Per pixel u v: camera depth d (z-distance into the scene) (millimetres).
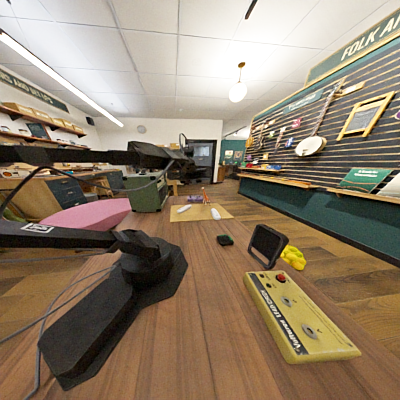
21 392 147
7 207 1534
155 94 2342
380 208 1021
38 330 202
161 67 1685
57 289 824
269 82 2035
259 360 168
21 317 675
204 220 579
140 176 560
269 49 1439
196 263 332
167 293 250
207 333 196
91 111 3054
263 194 2359
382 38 976
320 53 1497
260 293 222
